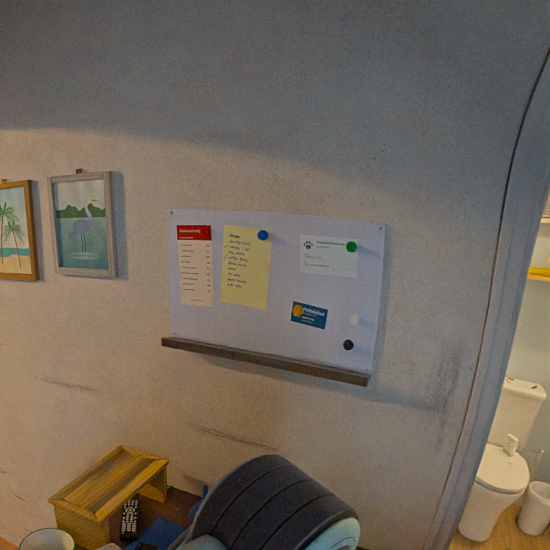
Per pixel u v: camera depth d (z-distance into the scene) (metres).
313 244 1.015
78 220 1.372
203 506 0.324
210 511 0.318
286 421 1.245
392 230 0.900
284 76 0.882
